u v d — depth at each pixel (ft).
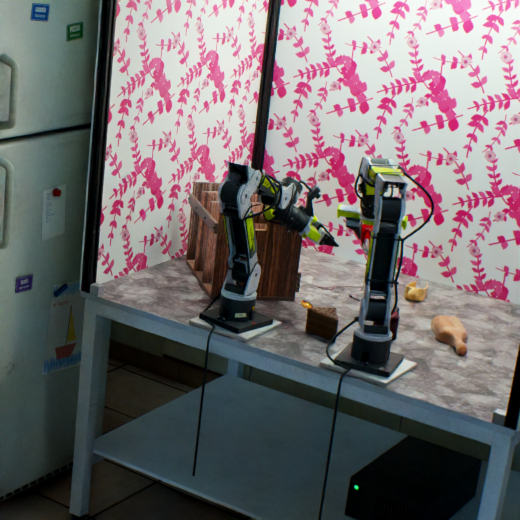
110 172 11.730
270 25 13.269
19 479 12.481
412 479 11.251
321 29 12.989
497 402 9.870
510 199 12.076
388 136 12.754
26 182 11.453
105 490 13.151
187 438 12.694
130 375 16.130
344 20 12.807
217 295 11.310
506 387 10.177
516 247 12.130
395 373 10.239
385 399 10.063
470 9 11.957
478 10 11.910
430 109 12.413
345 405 14.302
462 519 11.389
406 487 11.096
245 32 12.990
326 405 14.465
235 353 10.895
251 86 13.343
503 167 12.059
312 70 13.147
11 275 11.613
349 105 12.960
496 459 9.554
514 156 11.969
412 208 12.742
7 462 12.263
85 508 12.483
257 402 13.654
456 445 13.497
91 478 13.387
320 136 13.240
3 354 11.806
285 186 11.440
